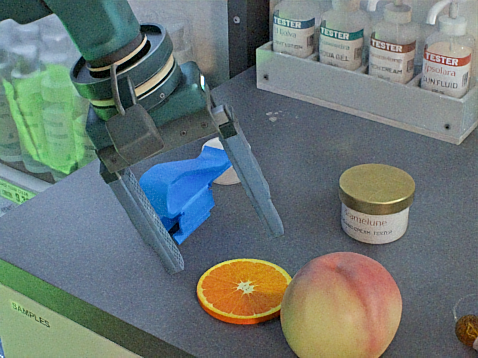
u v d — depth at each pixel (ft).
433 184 2.637
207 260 2.320
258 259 2.319
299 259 2.315
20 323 2.456
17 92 3.430
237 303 2.128
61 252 2.363
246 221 2.480
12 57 3.453
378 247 2.355
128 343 2.141
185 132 1.838
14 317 2.462
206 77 3.805
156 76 1.746
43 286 2.268
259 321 2.088
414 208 2.521
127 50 1.734
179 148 2.867
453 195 2.579
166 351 2.056
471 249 2.336
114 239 2.414
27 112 3.343
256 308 2.110
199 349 2.013
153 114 1.806
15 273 2.329
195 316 2.118
